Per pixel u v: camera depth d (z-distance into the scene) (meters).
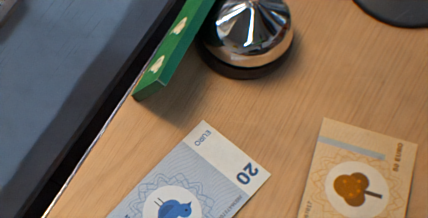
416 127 0.552
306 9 0.598
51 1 1.423
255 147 0.551
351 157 0.542
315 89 0.569
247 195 0.534
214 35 0.554
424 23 0.582
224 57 0.558
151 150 0.553
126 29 1.391
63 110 1.326
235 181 0.539
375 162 0.540
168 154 0.548
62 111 1.326
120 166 0.549
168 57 0.532
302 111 0.561
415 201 0.529
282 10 0.553
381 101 0.562
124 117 0.565
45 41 1.387
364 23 0.591
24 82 1.353
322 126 0.555
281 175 0.541
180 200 0.532
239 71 0.566
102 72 1.355
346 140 0.549
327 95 0.566
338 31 0.589
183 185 0.537
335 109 0.561
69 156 1.538
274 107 0.564
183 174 0.541
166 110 0.566
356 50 0.581
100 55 1.370
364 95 0.565
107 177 0.546
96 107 1.349
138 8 1.409
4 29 1.401
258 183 0.538
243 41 0.545
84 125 1.347
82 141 1.550
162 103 0.569
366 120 0.556
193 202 0.531
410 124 0.553
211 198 0.533
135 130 0.560
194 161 0.546
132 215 0.531
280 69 0.577
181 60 0.584
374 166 0.538
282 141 0.552
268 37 0.545
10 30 1.400
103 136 0.559
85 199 0.539
